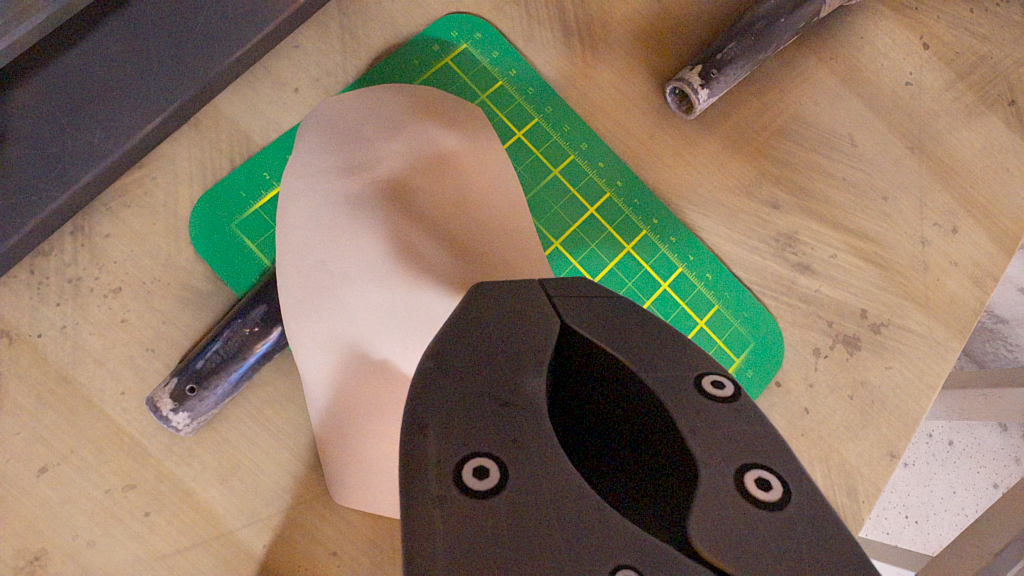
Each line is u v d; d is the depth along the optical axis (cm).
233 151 26.3
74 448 22.9
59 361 23.4
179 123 25.7
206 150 26.1
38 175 23.2
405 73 28.3
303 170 20.8
